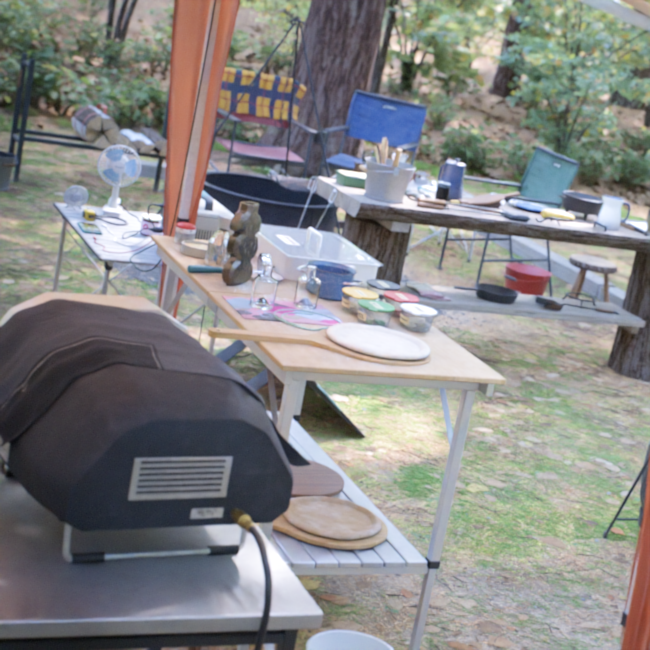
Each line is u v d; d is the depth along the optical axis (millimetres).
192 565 2641
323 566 3789
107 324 2743
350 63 11610
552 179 9350
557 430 6498
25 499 2766
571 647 4347
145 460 2480
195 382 2584
